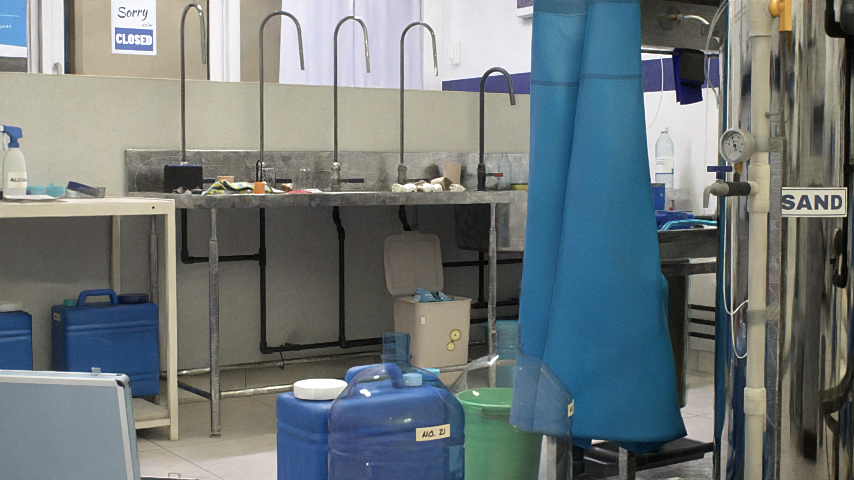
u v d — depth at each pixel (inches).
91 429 104.67
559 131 111.20
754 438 89.82
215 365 155.17
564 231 110.75
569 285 110.15
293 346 184.04
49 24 214.95
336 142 186.48
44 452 106.13
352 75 248.63
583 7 110.89
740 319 90.09
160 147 174.72
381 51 252.10
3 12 208.51
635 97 106.90
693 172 202.97
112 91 170.22
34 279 165.33
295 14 241.31
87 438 104.98
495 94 208.75
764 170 88.44
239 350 183.58
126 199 160.16
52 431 105.40
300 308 189.20
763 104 88.28
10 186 150.14
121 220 171.96
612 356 108.42
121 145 171.39
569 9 110.80
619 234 107.31
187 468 139.90
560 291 110.88
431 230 202.60
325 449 94.25
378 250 196.84
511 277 212.84
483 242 188.56
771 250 92.65
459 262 198.83
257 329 185.13
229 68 235.37
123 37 225.14
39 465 106.58
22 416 105.51
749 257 89.52
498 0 246.23
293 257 188.03
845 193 95.86
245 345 184.12
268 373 186.60
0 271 162.65
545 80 111.19
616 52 106.89
